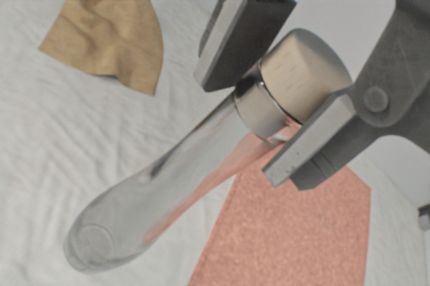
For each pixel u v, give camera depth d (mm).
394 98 51
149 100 484
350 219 627
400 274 653
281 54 83
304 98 81
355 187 699
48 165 343
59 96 395
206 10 712
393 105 52
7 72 361
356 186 704
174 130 484
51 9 454
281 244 485
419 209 874
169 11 631
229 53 90
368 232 645
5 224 280
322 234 553
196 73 99
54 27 418
